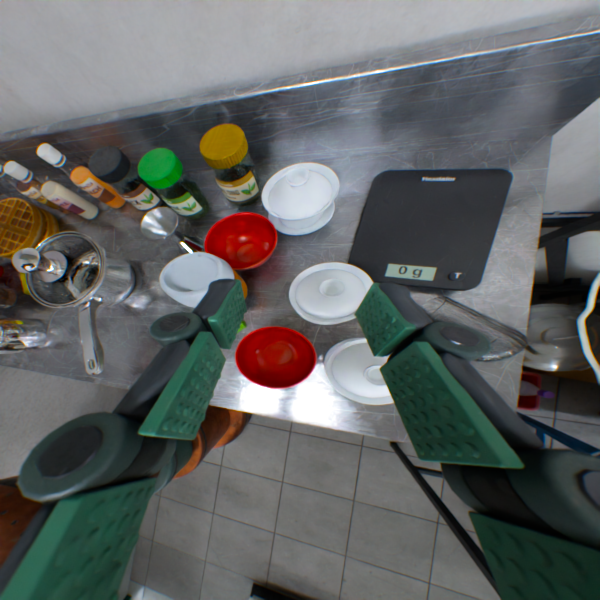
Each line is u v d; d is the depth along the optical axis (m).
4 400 0.624
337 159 0.309
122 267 0.340
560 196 0.381
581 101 0.216
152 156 0.262
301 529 1.082
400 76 0.209
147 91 0.268
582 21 0.170
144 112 0.270
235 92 0.241
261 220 0.282
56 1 0.197
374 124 0.257
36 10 0.205
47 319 0.424
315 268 0.242
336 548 1.039
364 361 0.211
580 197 0.379
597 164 0.312
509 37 0.181
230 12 0.194
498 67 0.195
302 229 0.300
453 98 0.223
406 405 0.054
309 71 0.233
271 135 0.284
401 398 0.057
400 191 0.270
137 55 0.233
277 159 0.323
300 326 0.306
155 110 0.266
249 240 0.321
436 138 0.268
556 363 0.632
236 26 0.203
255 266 0.279
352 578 1.015
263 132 0.281
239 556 1.147
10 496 0.360
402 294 0.070
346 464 1.052
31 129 0.319
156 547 1.265
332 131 0.271
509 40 0.181
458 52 0.190
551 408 0.884
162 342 0.056
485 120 0.242
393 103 0.233
